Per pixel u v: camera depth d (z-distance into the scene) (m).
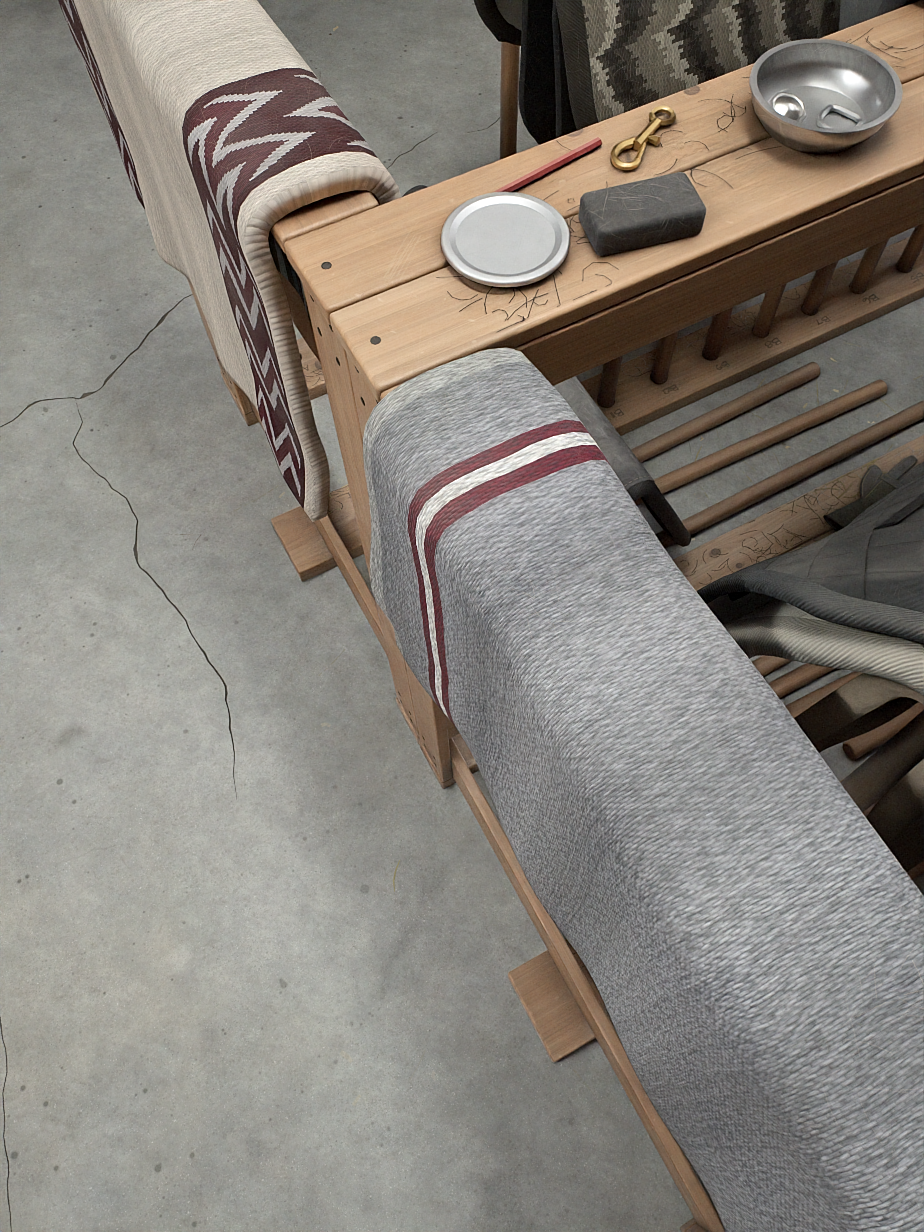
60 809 1.586
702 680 0.544
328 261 0.739
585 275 0.725
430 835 1.551
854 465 1.871
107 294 2.137
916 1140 0.437
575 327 0.730
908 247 2.010
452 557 0.606
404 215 0.761
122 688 1.686
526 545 0.587
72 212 2.265
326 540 1.729
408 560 0.700
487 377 0.645
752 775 0.517
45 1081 1.396
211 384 2.007
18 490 1.892
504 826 0.824
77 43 1.264
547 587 0.576
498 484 0.604
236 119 0.784
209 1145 1.353
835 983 0.471
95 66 1.235
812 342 1.991
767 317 1.932
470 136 2.359
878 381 1.928
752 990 0.474
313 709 1.659
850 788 0.866
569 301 0.713
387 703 1.661
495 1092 1.375
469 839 1.546
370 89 2.455
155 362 2.039
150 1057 1.408
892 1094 0.446
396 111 2.411
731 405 1.906
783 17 1.149
